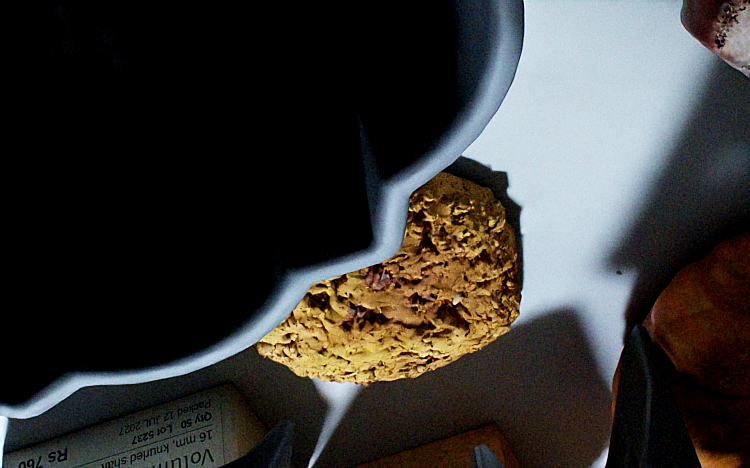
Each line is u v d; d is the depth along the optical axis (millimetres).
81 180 392
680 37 432
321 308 470
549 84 440
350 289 465
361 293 466
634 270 501
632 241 491
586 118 451
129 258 379
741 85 448
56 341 368
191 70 395
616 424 487
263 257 356
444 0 326
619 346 528
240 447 500
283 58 379
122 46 400
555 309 510
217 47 386
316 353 483
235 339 357
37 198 398
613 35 429
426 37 332
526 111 446
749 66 399
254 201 364
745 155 469
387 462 555
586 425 558
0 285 384
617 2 421
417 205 451
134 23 397
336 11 357
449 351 490
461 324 483
